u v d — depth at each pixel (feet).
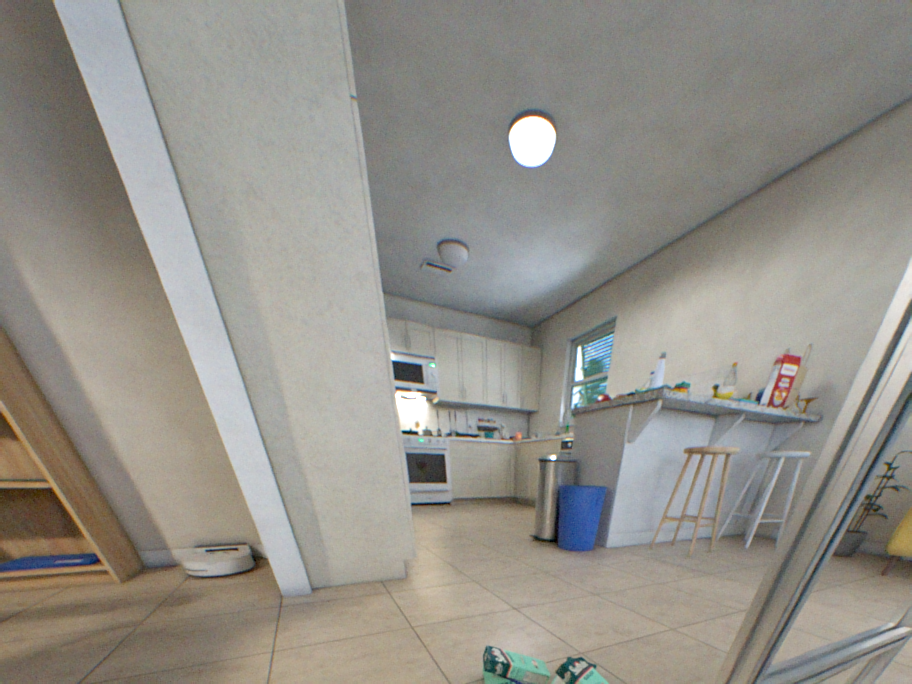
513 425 18.782
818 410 8.534
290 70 3.008
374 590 5.194
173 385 5.198
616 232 10.096
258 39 2.871
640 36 5.548
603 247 10.784
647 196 8.757
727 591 5.481
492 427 18.049
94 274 4.433
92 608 4.349
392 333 13.906
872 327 7.448
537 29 5.487
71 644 3.487
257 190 3.235
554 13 5.291
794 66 5.910
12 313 4.306
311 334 3.869
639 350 12.291
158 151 2.785
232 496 6.154
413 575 5.957
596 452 7.913
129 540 5.798
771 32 5.463
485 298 14.159
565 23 5.406
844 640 2.222
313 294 3.726
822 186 7.577
